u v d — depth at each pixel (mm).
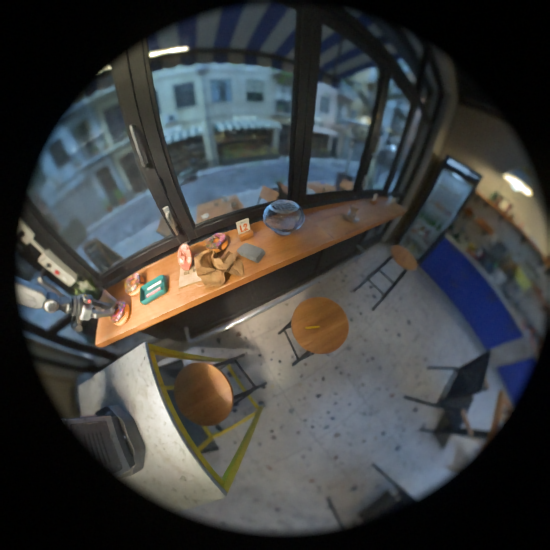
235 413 789
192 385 435
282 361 1139
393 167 939
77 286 238
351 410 804
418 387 806
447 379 739
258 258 519
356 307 1507
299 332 648
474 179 578
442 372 823
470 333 1023
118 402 133
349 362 1116
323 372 1069
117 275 398
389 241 2401
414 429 501
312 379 1029
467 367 436
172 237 505
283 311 1471
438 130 626
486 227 746
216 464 406
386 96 347
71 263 187
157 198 355
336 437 642
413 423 552
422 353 1052
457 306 1257
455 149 744
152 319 346
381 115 461
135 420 123
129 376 204
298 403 885
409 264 981
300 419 785
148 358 262
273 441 639
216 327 1308
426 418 533
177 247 571
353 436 625
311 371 1079
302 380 1025
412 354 1072
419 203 1798
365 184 882
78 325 130
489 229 702
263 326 1356
